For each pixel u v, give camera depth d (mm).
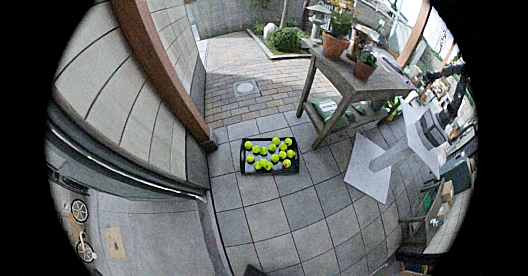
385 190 874
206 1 1832
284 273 645
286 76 1664
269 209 914
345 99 589
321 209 889
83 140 119
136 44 261
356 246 681
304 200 935
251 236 817
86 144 133
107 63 161
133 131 319
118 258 434
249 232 829
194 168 806
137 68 331
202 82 1504
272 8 2442
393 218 722
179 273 584
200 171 895
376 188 900
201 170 920
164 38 531
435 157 334
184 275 582
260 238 805
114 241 548
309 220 855
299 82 1599
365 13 2186
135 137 326
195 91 1167
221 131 1256
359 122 990
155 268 551
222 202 942
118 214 756
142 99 382
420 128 401
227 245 773
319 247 735
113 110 222
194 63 1220
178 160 621
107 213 714
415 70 1853
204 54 2196
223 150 1159
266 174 1049
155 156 430
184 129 787
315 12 1681
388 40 3042
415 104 1565
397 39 2507
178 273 582
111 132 212
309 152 1129
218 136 1230
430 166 317
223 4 2060
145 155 367
